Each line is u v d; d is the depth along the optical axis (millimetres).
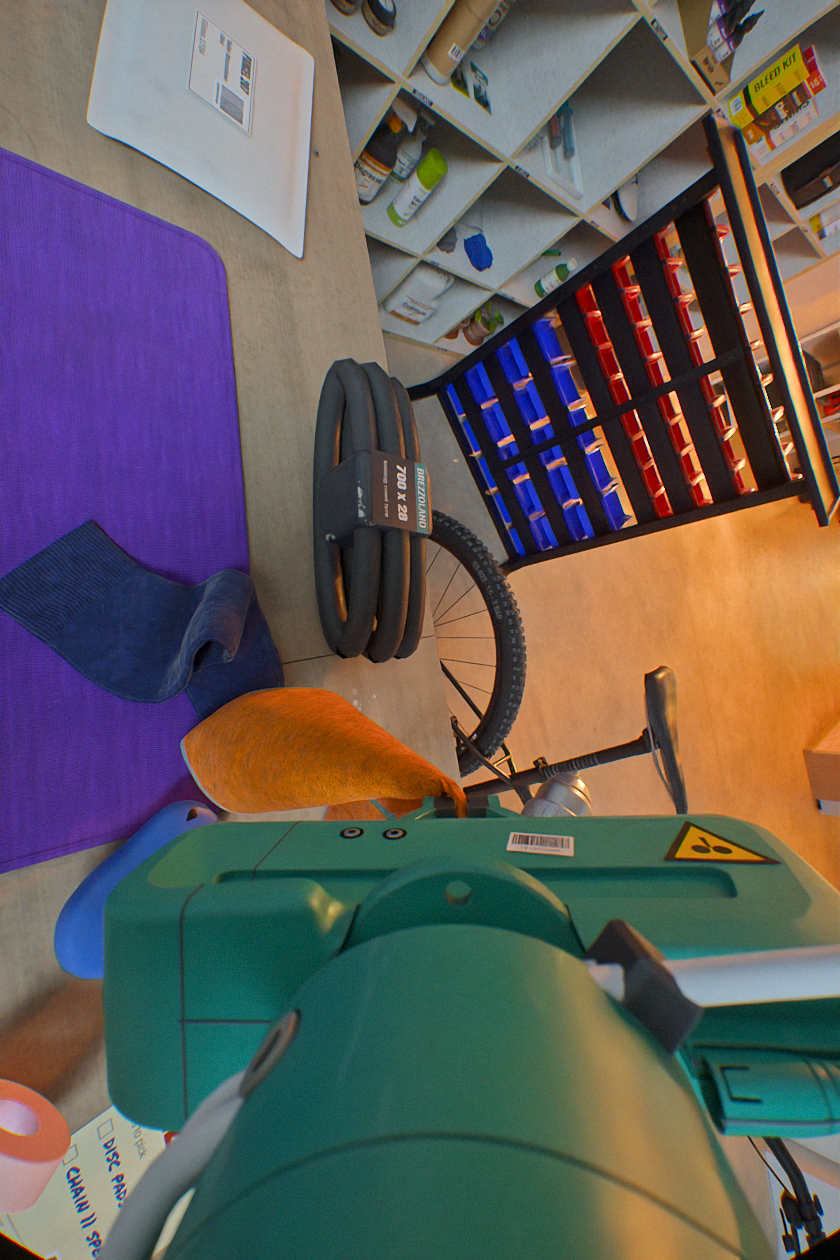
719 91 1229
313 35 571
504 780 1123
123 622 357
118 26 423
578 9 1124
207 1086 116
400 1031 65
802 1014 105
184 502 406
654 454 1661
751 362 1397
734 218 1121
